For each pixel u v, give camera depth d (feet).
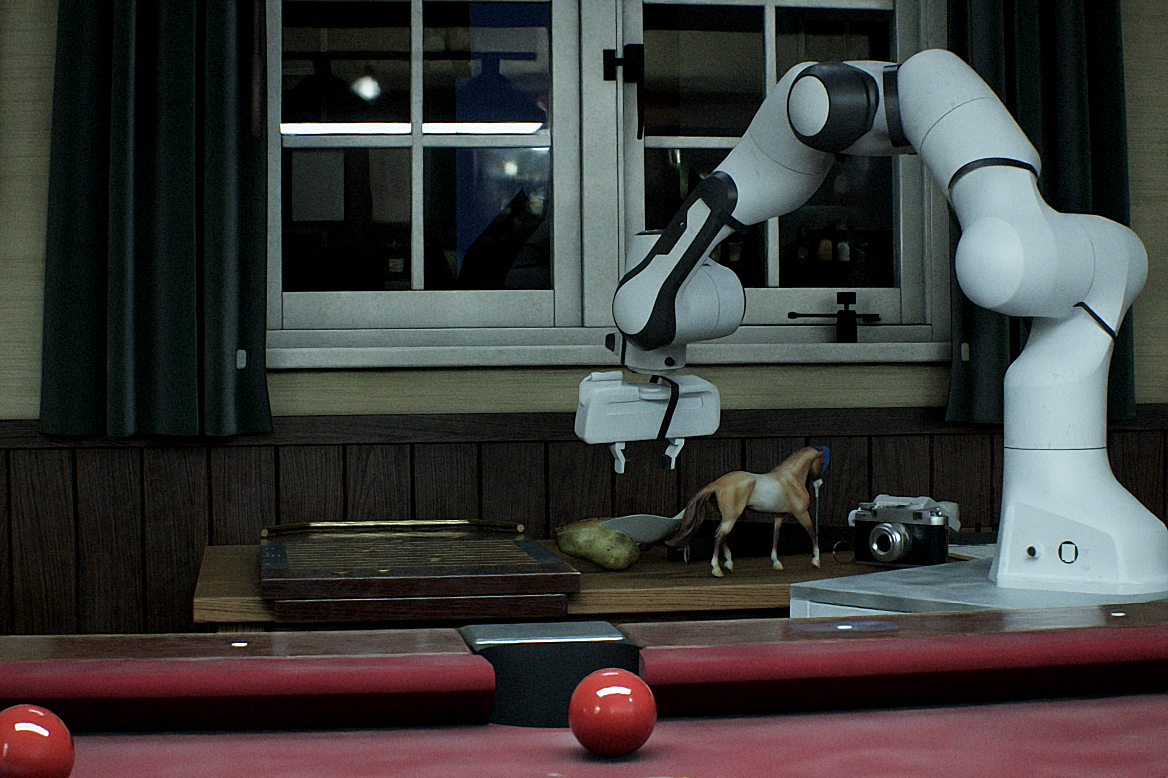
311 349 10.379
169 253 10.019
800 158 8.068
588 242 10.930
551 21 10.956
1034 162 7.230
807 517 8.652
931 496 11.027
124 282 9.916
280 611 7.845
